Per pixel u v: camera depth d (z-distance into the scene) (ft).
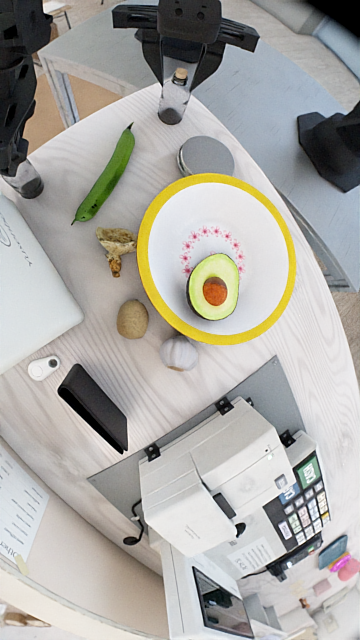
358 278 1.191
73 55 1.018
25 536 0.907
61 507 1.267
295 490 1.000
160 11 0.225
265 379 1.110
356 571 1.223
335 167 1.009
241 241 0.991
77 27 0.935
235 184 0.824
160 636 0.872
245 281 1.022
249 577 1.462
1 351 0.328
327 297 1.020
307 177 1.102
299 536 1.080
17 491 1.081
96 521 1.338
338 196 1.096
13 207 0.979
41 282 0.740
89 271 1.079
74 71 1.144
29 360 1.167
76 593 0.837
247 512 0.872
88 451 1.238
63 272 1.085
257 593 1.535
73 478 1.278
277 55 0.851
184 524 0.807
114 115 0.926
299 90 0.927
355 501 1.272
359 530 1.364
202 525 0.806
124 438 0.961
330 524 1.323
